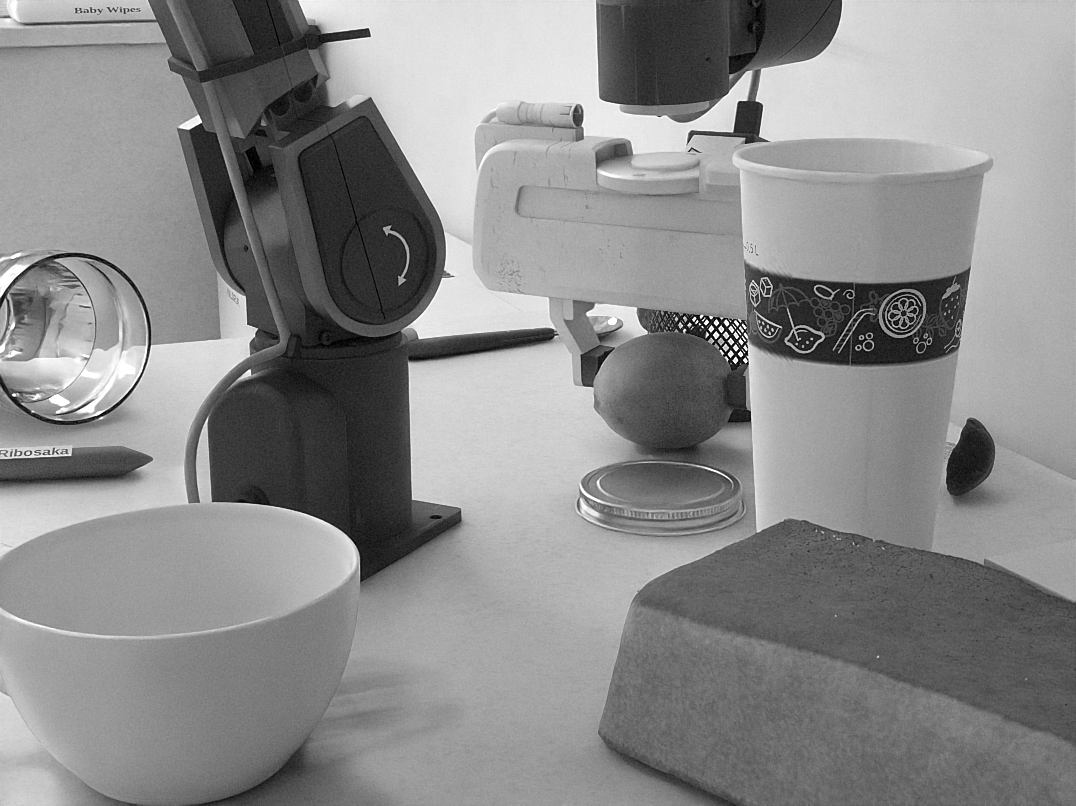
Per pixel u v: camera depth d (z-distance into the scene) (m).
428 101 1.714
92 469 0.813
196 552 0.584
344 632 0.521
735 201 0.787
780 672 0.498
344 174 0.661
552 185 0.834
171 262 2.054
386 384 0.707
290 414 0.674
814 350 0.614
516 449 0.857
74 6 1.944
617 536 0.741
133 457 0.817
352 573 0.524
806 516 0.636
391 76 1.822
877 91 0.962
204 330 2.088
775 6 0.801
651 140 1.241
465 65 1.600
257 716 0.499
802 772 0.495
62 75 1.959
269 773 0.528
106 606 0.574
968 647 0.490
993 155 0.870
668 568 0.705
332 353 0.695
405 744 0.561
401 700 0.592
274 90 0.656
